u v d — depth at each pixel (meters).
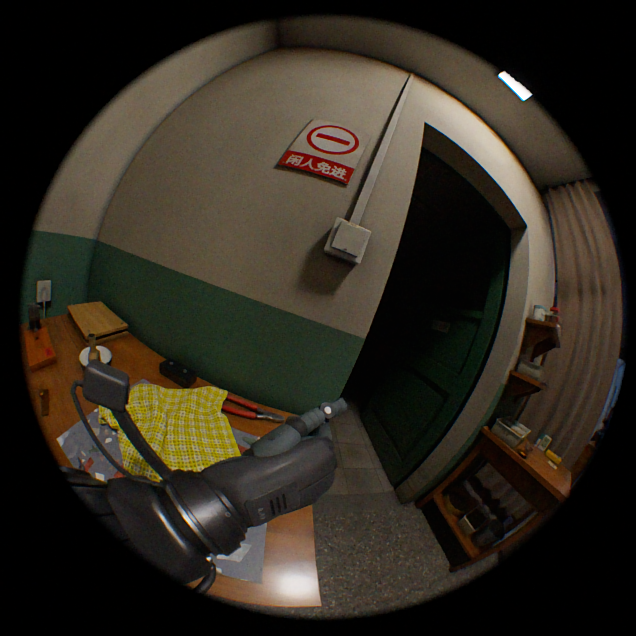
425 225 1.994
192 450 0.165
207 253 0.350
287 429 0.112
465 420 0.649
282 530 0.104
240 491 0.054
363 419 1.687
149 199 0.287
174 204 0.311
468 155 0.362
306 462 0.090
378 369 2.429
